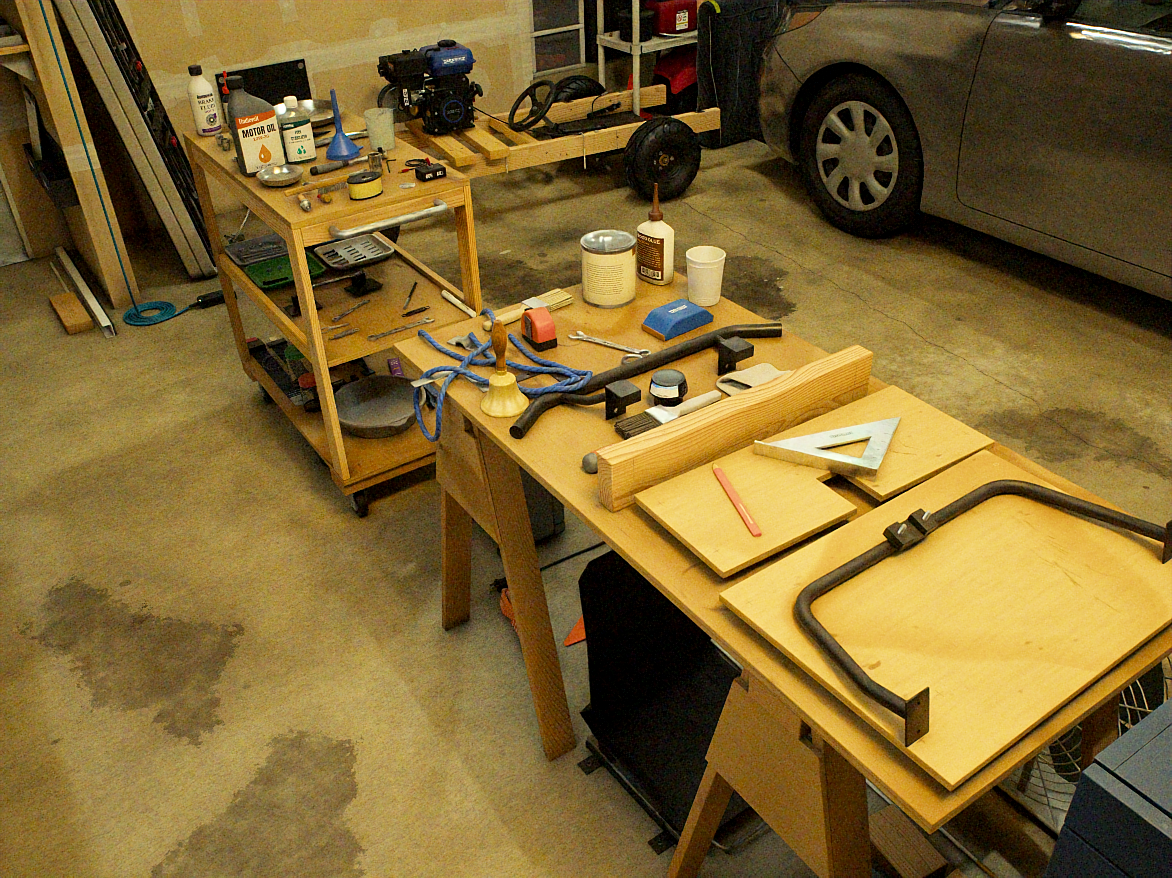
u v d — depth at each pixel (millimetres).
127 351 3542
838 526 1428
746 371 1755
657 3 4880
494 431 1663
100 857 1886
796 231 4190
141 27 4096
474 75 5001
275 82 4477
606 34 5039
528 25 5042
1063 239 3327
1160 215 3023
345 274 2802
